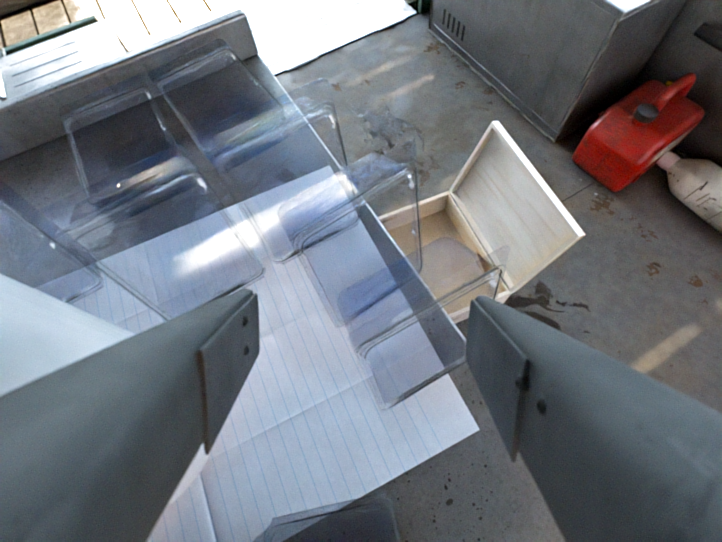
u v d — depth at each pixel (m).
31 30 1.796
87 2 1.874
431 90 1.473
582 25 1.036
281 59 1.591
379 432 0.218
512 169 0.948
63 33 1.096
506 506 0.200
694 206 1.129
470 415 0.219
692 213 1.174
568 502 0.060
